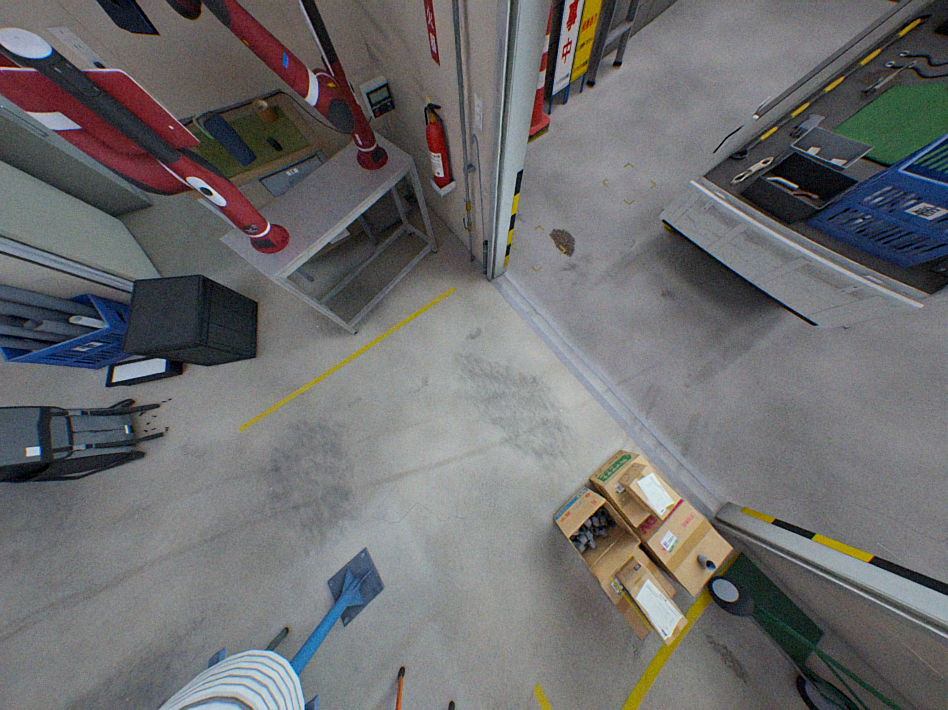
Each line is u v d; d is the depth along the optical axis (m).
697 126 2.903
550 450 1.924
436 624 1.631
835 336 2.185
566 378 2.091
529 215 2.598
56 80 0.868
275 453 1.929
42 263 1.832
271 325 2.242
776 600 1.686
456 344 2.184
